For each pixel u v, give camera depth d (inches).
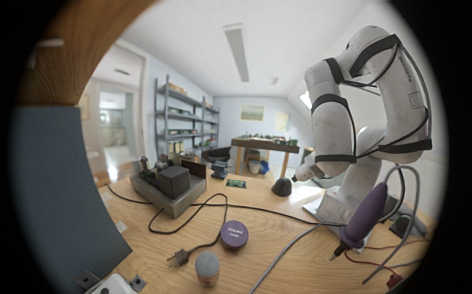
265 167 72.44
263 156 118.57
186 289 3.31
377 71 2.39
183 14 19.51
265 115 107.55
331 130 5.91
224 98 117.03
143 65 37.04
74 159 2.16
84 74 2.38
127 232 5.65
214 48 38.31
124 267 3.29
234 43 34.55
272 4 15.09
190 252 5.34
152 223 7.22
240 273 4.48
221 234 6.54
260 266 4.86
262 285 3.71
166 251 5.26
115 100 102.29
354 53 3.30
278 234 7.27
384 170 24.18
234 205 10.74
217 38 31.96
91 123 49.43
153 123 51.33
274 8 16.25
